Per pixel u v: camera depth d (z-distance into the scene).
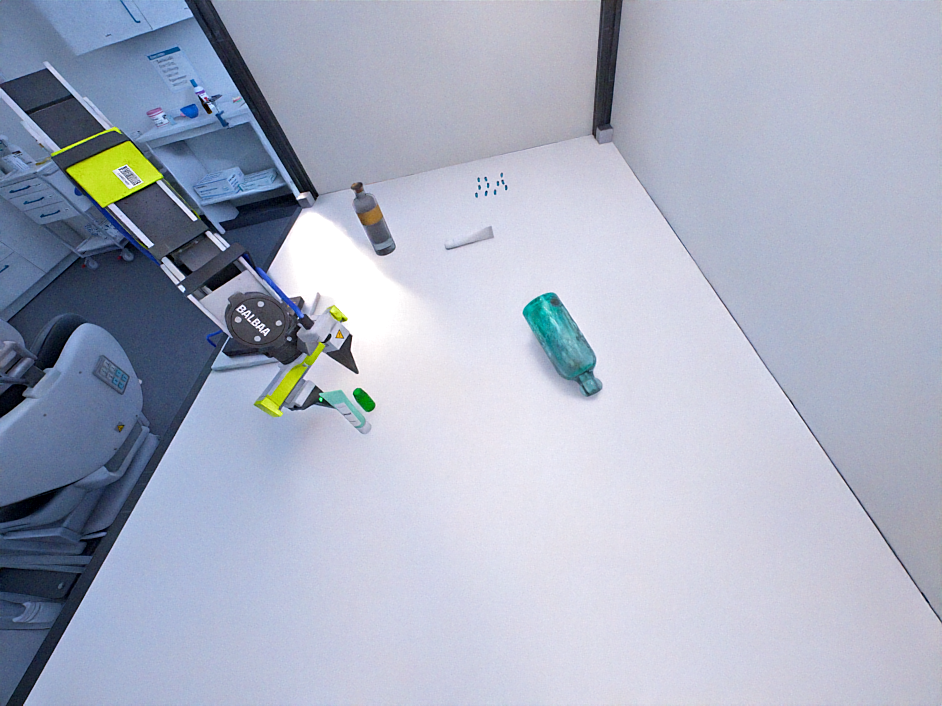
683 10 0.572
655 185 0.761
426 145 1.077
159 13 2.167
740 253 0.513
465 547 0.428
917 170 0.283
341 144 1.075
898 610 0.321
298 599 0.431
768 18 0.408
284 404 0.472
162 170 3.037
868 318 0.339
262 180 2.965
